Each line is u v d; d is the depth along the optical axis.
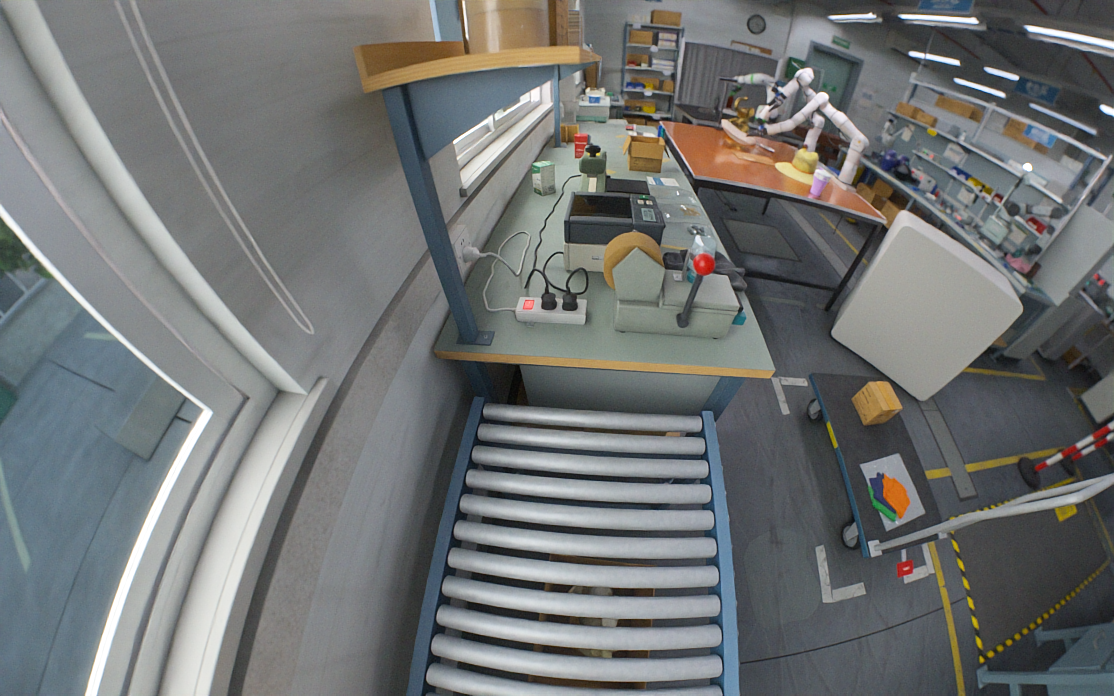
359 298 0.423
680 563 1.042
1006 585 0.678
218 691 0.121
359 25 0.270
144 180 0.107
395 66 0.292
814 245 2.565
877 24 2.226
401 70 0.254
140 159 0.098
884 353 1.514
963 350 1.095
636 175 1.296
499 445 0.668
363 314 0.436
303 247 0.301
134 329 0.146
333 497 0.344
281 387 0.327
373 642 0.400
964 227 1.600
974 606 0.683
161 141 0.110
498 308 0.722
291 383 0.314
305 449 0.304
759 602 0.922
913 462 1.015
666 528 0.524
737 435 1.372
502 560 0.483
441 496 0.733
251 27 0.140
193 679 0.113
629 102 4.223
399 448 0.553
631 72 3.944
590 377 0.813
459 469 0.591
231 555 0.199
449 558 0.478
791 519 1.110
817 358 1.664
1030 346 1.436
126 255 0.126
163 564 0.150
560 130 1.618
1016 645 0.486
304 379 0.324
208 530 0.209
